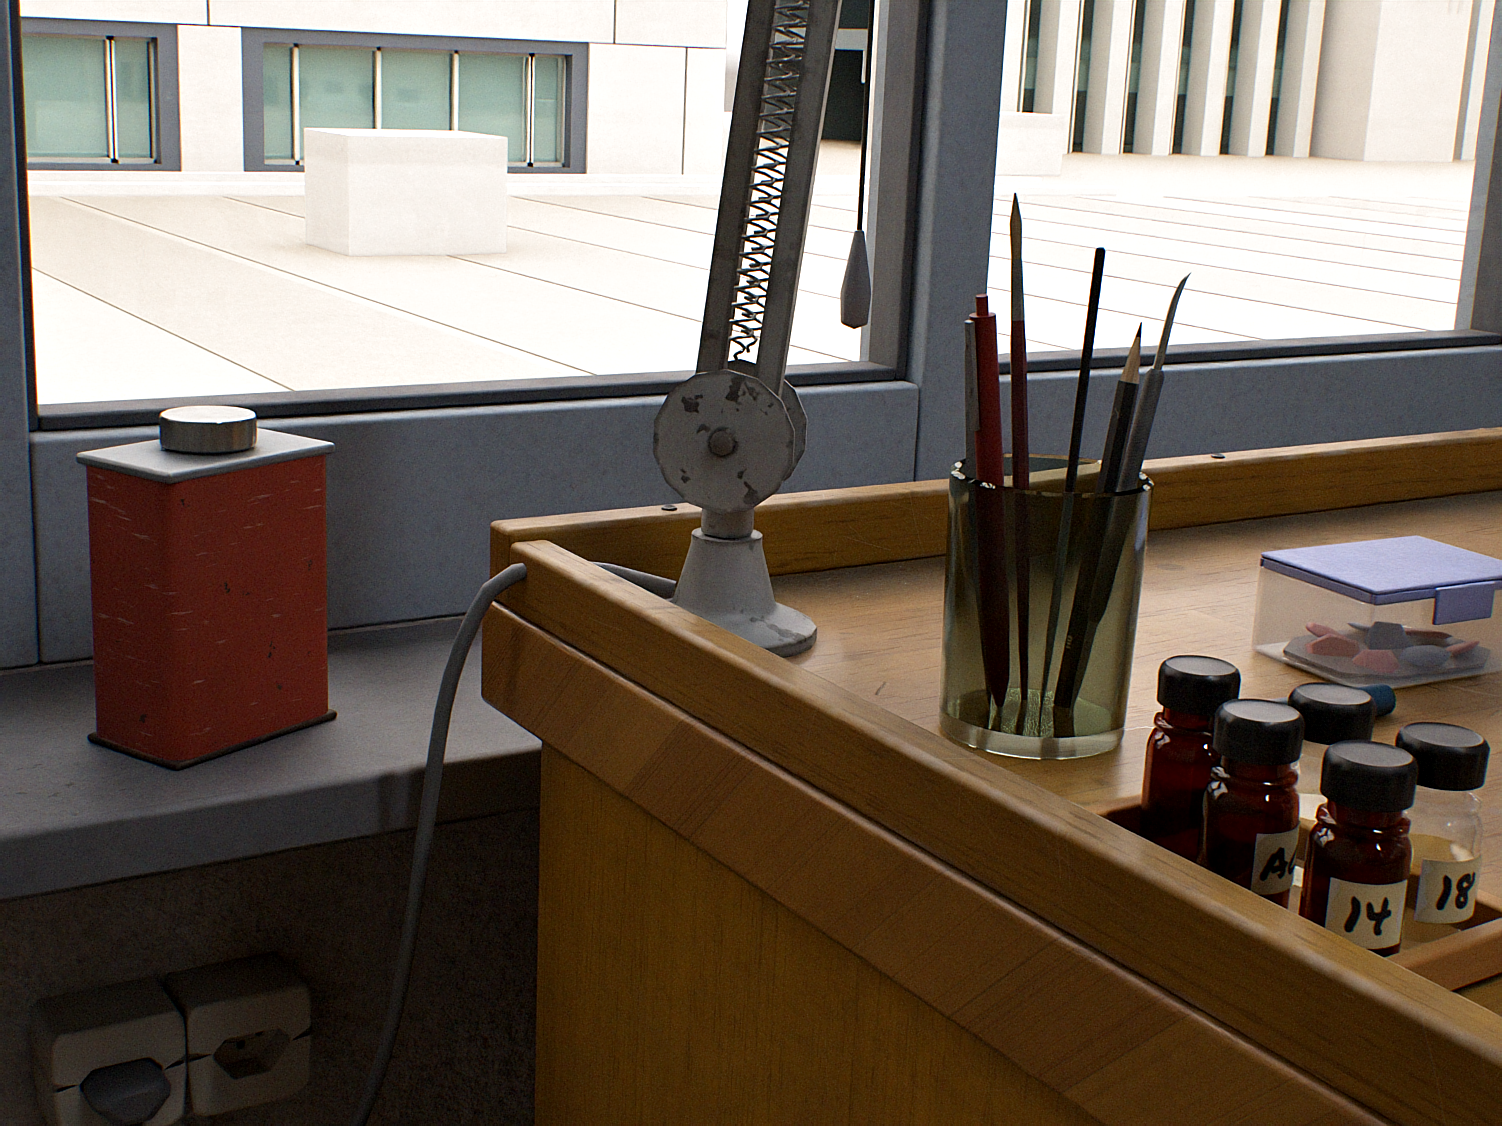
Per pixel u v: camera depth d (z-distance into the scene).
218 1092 1.001
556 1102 0.819
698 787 0.669
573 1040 0.799
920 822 0.564
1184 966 0.478
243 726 0.849
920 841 0.565
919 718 0.680
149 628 0.816
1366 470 1.042
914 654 0.753
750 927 0.672
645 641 0.693
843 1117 0.634
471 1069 1.131
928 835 0.562
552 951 0.808
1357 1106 0.437
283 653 0.862
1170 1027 0.483
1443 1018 0.417
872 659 0.745
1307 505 1.024
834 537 0.867
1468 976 0.490
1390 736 0.683
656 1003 0.735
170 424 0.825
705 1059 0.708
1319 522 1.007
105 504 0.818
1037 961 0.524
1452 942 0.488
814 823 0.610
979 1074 0.570
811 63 0.707
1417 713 0.709
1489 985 0.497
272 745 0.858
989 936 0.541
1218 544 0.951
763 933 0.665
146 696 0.825
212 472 0.809
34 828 0.762
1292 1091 0.451
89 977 0.997
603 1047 0.776
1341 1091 0.442
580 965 0.787
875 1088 0.617
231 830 0.802
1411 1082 0.423
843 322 0.975
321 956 1.063
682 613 0.692
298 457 0.848
